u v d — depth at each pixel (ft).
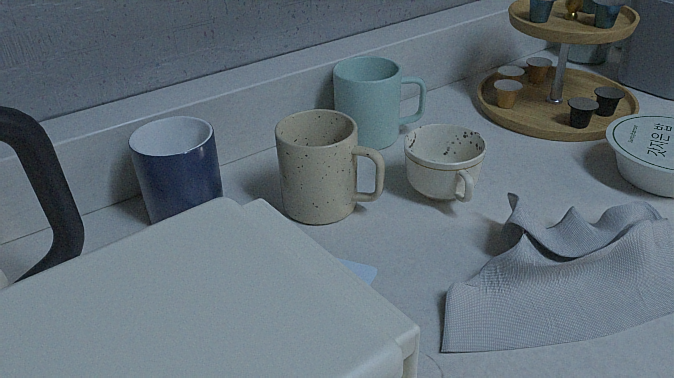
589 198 2.047
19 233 1.931
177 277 0.542
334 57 2.411
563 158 2.270
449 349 1.496
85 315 0.505
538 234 1.685
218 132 2.209
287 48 2.462
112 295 0.524
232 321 0.495
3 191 1.840
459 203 2.043
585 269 1.680
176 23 2.133
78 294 0.527
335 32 2.571
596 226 1.845
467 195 1.880
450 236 1.894
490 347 1.507
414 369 0.531
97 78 2.055
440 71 2.785
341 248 1.858
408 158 1.981
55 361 0.464
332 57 2.412
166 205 1.870
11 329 0.494
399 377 0.478
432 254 1.823
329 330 0.484
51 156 1.332
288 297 0.517
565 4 2.389
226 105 2.177
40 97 1.972
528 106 2.595
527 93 2.705
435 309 1.630
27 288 0.535
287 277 0.538
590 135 2.347
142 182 1.860
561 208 2.003
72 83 2.012
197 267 0.553
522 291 1.657
